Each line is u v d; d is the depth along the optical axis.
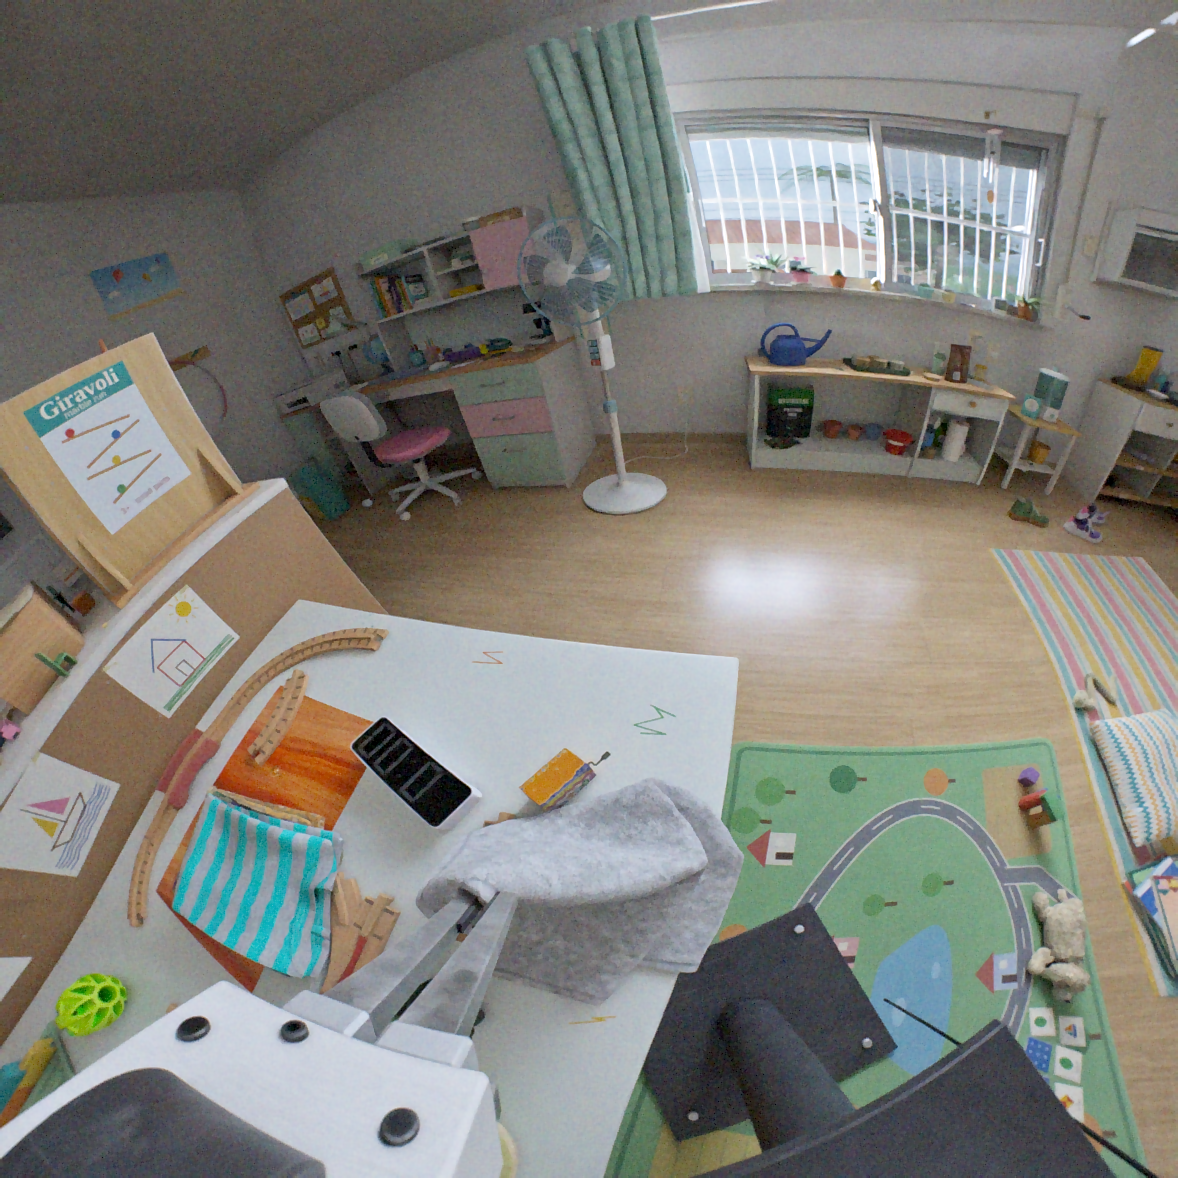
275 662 0.533
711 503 1.637
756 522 1.486
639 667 0.451
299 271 1.720
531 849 0.183
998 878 0.354
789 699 0.903
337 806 0.350
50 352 0.732
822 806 0.665
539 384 1.523
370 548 1.841
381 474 2.380
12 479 0.224
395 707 0.457
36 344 0.652
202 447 0.532
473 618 1.344
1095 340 0.749
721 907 0.222
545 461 1.825
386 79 0.671
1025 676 0.705
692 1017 0.333
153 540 0.469
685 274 1.188
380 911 0.243
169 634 0.445
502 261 1.375
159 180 0.689
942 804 0.559
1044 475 1.362
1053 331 0.832
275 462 2.250
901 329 1.289
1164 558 0.690
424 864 0.295
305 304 1.903
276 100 0.561
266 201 1.282
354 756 0.404
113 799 0.287
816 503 1.516
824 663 0.958
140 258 0.926
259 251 1.590
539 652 0.495
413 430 2.002
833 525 1.389
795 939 0.430
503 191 1.263
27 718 0.227
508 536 1.698
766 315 1.492
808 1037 0.235
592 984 0.178
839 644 0.991
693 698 0.406
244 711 0.475
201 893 0.209
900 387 1.475
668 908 0.220
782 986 0.348
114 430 0.369
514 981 0.188
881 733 0.759
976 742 0.639
